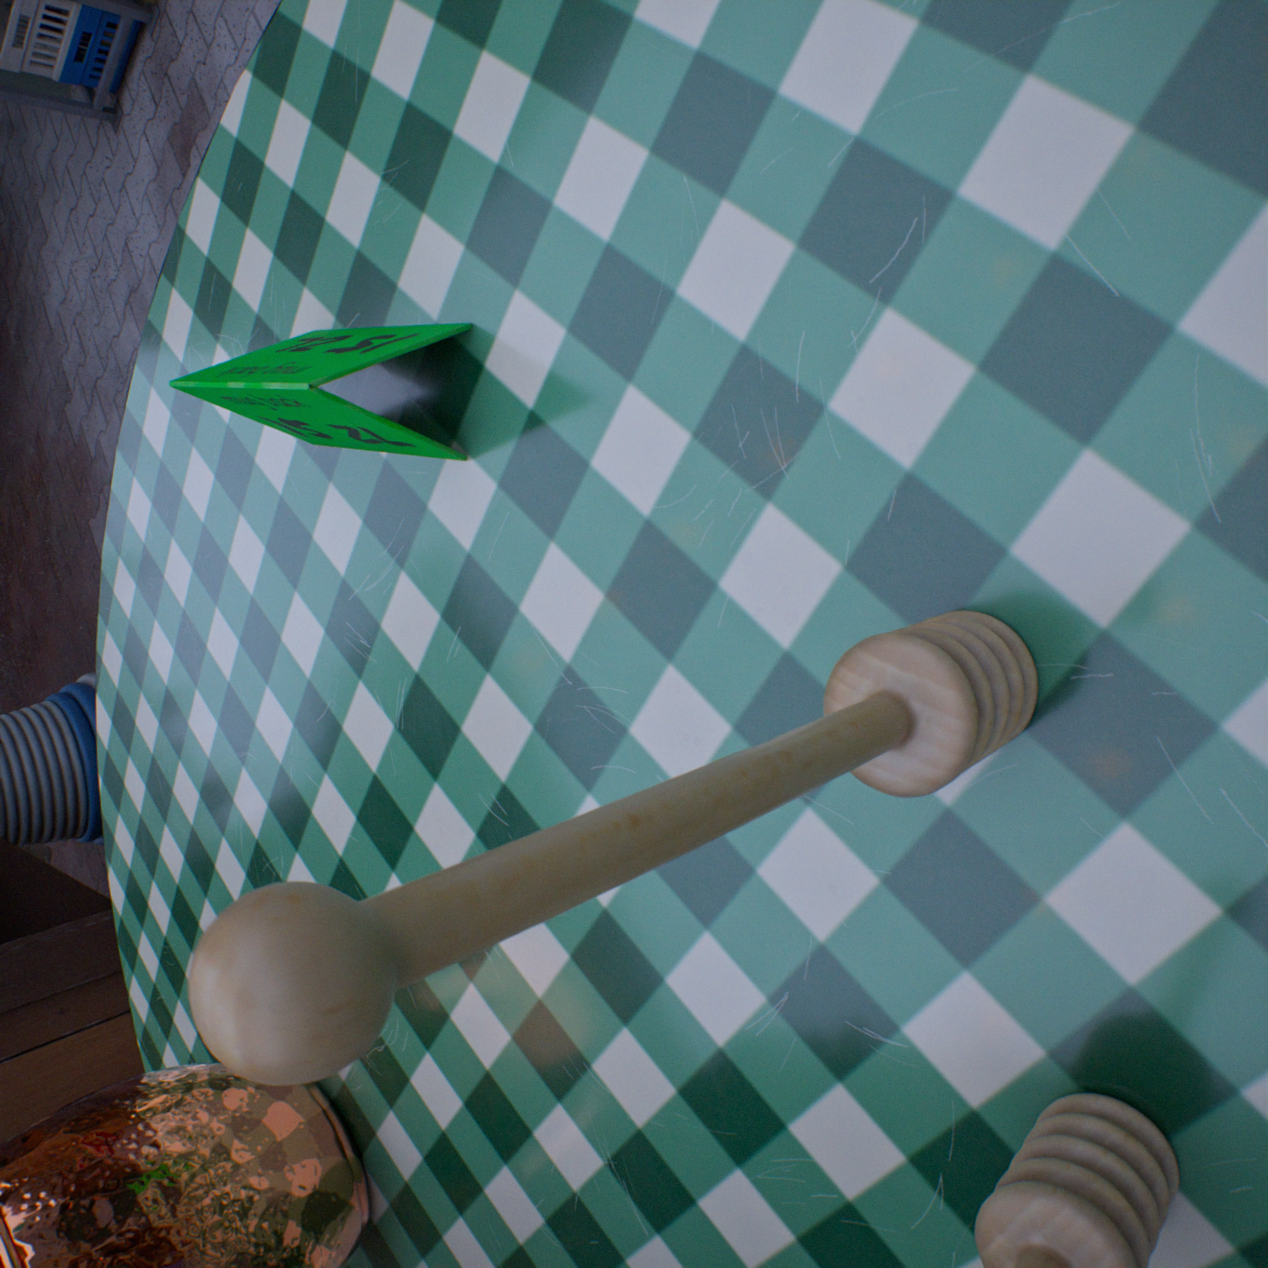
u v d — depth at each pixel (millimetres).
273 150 232
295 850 273
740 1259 179
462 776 214
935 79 124
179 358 281
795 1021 162
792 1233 169
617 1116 197
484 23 178
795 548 150
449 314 196
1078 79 112
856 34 130
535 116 172
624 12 156
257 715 276
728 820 85
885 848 146
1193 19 102
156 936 365
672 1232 191
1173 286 109
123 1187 225
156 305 287
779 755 92
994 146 120
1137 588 117
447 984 231
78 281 2980
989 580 130
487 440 193
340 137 213
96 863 3642
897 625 140
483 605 201
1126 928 123
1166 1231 124
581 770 188
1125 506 117
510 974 213
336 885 260
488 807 209
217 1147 243
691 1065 180
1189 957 118
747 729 161
